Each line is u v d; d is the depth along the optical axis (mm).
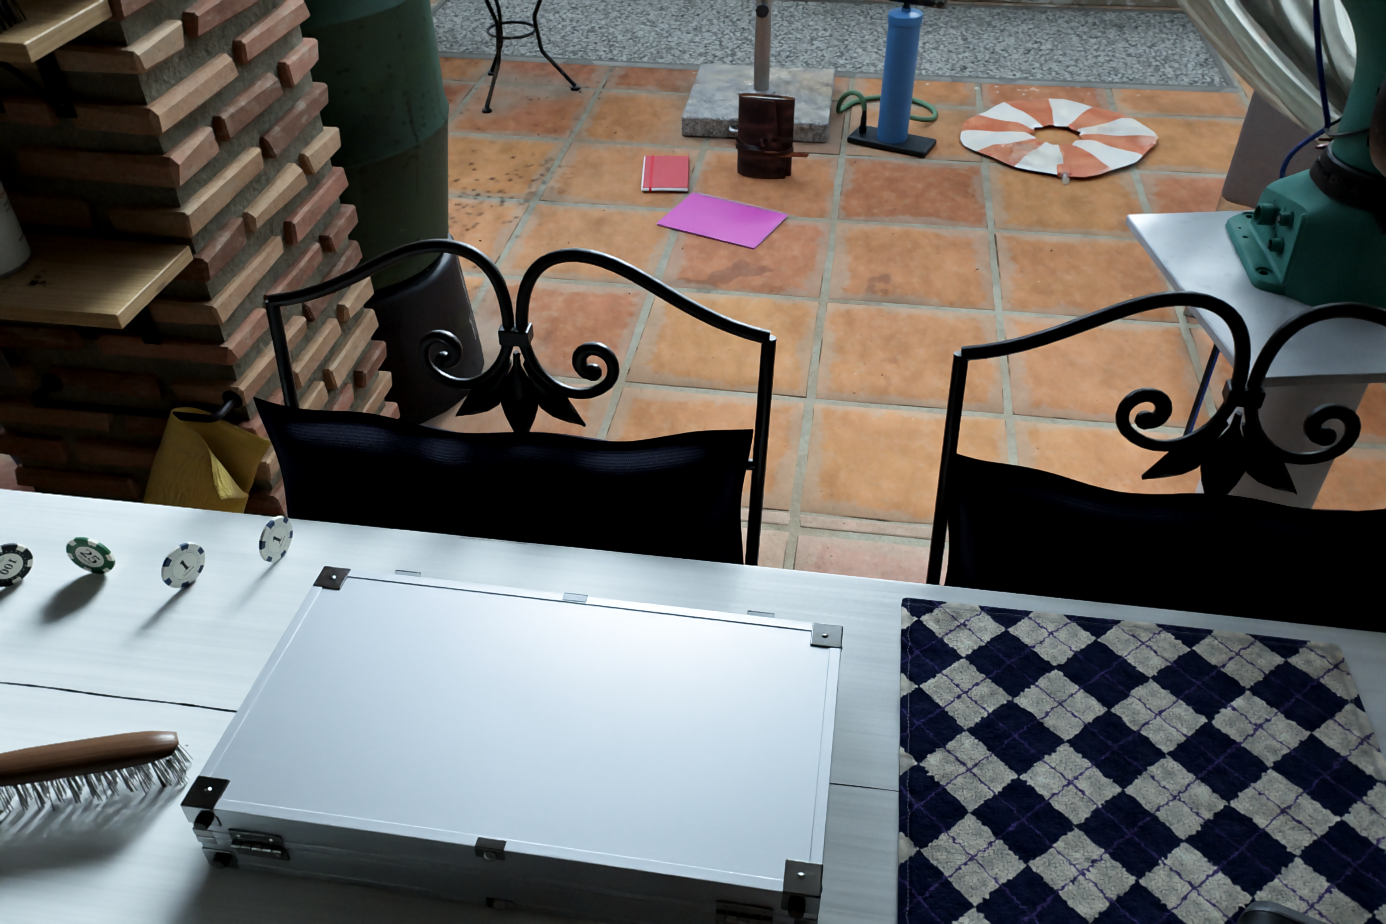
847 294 2775
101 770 755
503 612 819
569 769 714
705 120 3469
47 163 1411
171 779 790
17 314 1341
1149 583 938
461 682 770
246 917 711
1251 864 728
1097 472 2240
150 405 1659
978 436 2333
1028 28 4219
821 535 2107
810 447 2310
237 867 735
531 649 792
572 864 667
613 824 684
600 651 790
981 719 817
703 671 775
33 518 1001
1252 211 1331
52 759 755
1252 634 878
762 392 1007
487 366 2548
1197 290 1213
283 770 717
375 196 2067
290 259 1720
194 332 1560
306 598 831
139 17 1326
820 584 929
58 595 928
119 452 1704
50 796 781
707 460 978
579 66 3984
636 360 2560
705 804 694
